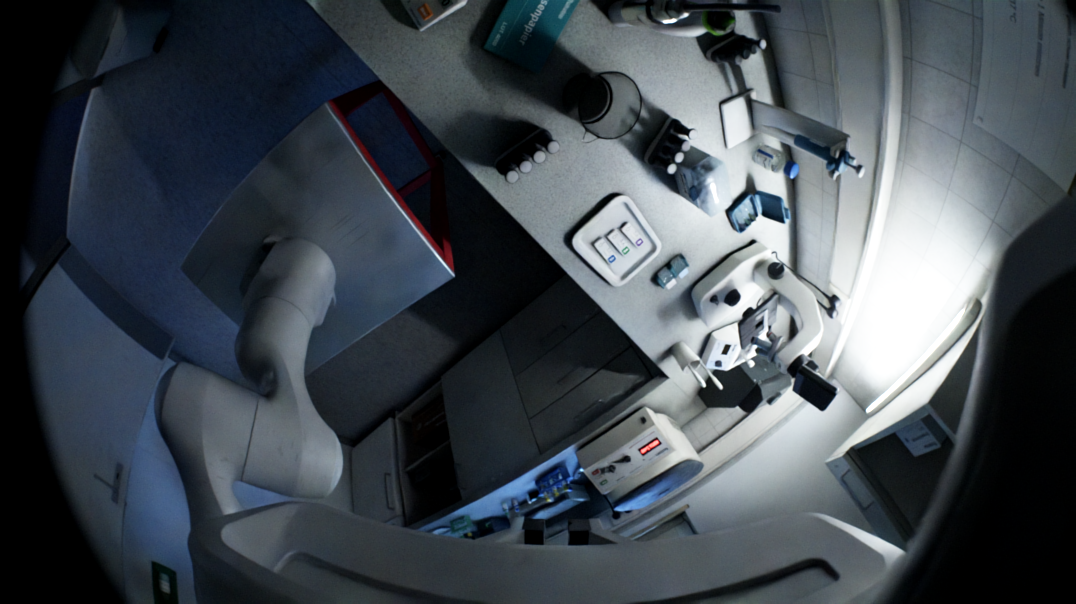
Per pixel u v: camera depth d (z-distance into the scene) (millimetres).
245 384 1340
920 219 408
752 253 793
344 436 1936
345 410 1797
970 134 216
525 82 406
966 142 230
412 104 365
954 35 150
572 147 493
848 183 503
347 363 1600
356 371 1658
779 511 1073
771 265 770
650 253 689
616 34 404
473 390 1603
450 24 322
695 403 1396
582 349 1399
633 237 641
